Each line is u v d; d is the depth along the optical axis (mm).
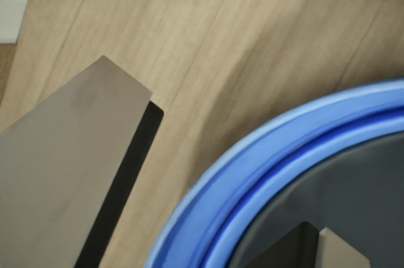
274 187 253
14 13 287
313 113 235
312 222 257
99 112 69
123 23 279
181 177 276
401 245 247
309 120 238
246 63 264
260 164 248
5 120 299
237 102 266
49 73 291
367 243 251
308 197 257
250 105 265
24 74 294
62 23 287
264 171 254
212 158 271
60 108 67
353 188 252
